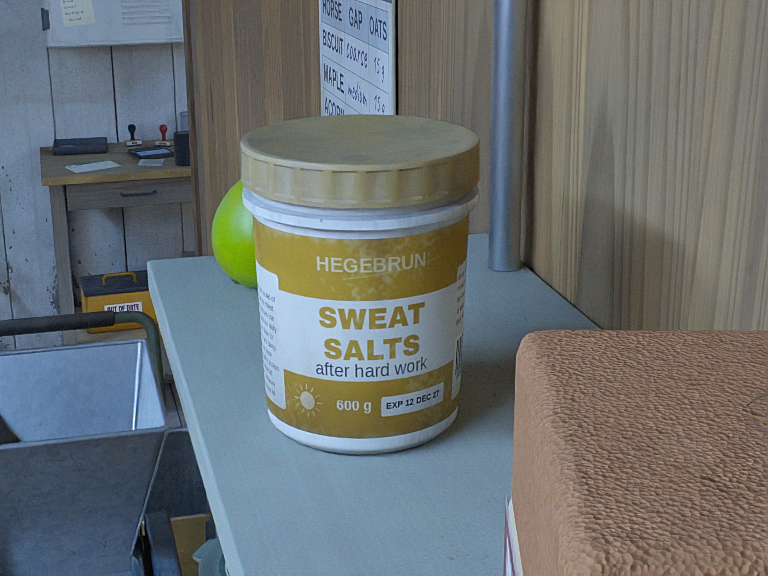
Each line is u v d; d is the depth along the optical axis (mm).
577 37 734
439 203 544
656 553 200
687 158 620
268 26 1726
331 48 1333
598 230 729
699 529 205
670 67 629
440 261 554
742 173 571
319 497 540
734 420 244
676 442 235
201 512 2444
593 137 724
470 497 539
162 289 794
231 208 763
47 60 4193
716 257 600
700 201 610
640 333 287
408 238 539
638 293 686
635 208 680
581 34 729
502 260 820
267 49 1750
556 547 211
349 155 540
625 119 682
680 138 625
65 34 3970
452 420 596
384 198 527
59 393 1372
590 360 272
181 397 674
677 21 618
